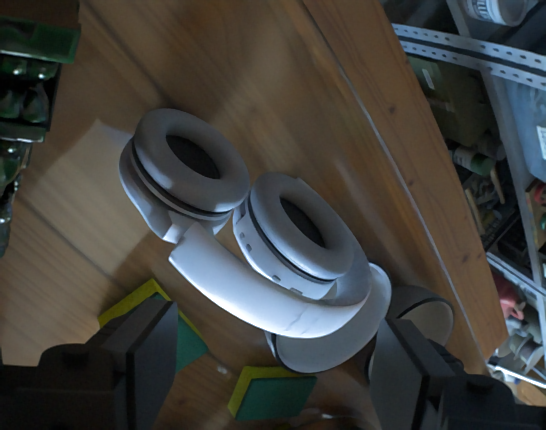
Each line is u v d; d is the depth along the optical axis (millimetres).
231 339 431
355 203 427
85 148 302
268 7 315
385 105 828
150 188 244
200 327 409
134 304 351
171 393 429
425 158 927
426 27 1299
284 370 469
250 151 359
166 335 102
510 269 1665
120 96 298
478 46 925
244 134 351
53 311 339
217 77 323
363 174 417
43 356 67
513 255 1856
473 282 1205
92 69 282
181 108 321
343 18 718
